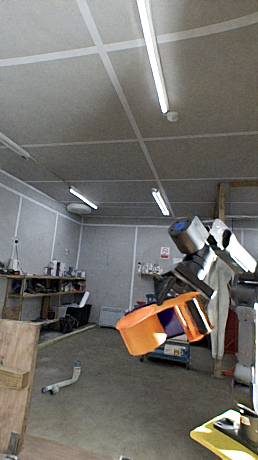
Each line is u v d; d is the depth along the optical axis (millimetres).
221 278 3667
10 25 1757
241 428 726
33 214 5066
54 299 5901
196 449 2039
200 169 3619
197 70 1951
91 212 6674
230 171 3608
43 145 3322
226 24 1614
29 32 1779
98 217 6918
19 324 679
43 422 2201
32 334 665
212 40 1712
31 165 3997
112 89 2223
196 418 2470
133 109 2460
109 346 4681
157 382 3242
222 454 668
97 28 1696
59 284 6073
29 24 1729
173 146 3064
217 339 3585
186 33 1677
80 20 1659
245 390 712
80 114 2609
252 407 695
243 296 759
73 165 3850
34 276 4640
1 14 1707
